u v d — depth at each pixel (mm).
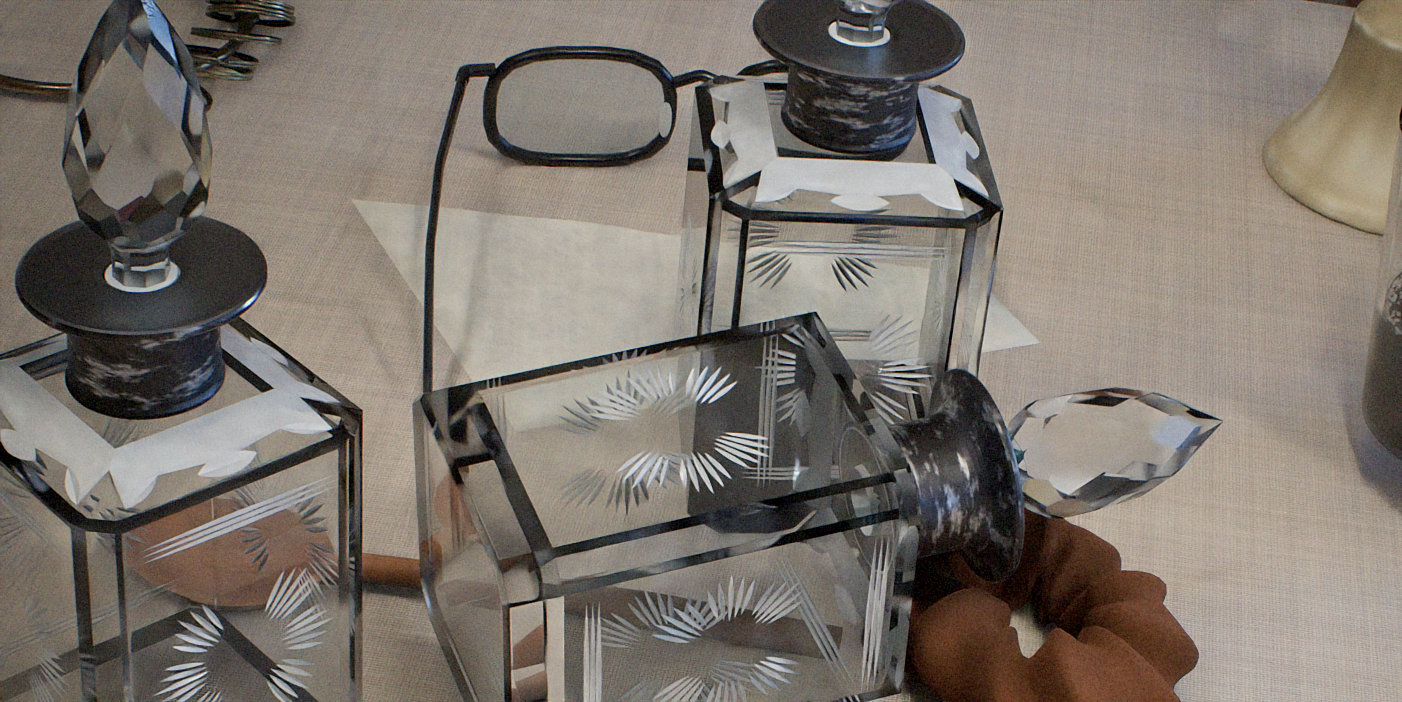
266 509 555
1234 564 715
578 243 806
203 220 562
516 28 909
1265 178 879
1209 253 838
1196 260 833
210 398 555
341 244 793
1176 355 790
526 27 911
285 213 804
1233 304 816
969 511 635
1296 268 836
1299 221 859
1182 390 776
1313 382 787
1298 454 757
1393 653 692
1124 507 729
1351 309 821
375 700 640
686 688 611
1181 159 883
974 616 653
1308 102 889
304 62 878
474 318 769
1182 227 848
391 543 686
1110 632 649
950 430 636
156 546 539
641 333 771
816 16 659
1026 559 680
